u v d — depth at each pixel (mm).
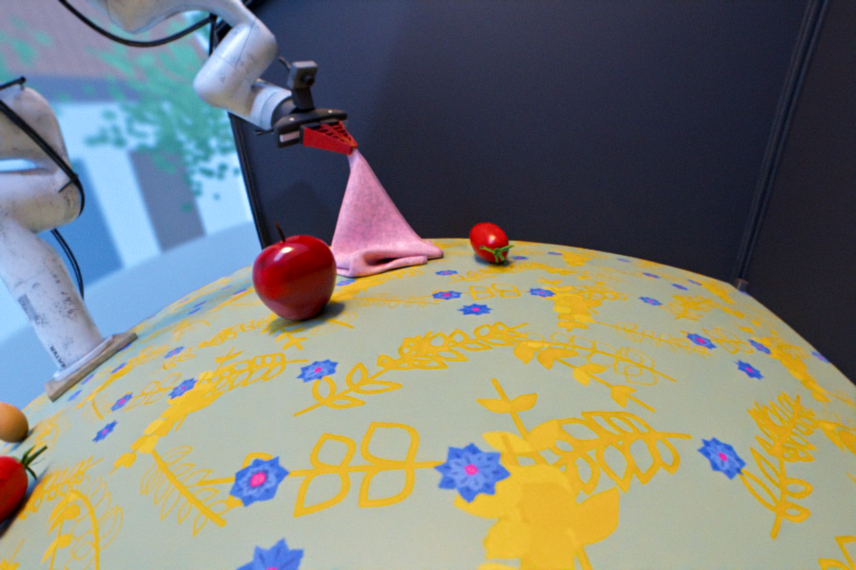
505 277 296
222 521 105
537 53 238
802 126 127
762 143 181
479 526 97
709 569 71
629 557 81
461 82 309
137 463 136
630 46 182
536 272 310
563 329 196
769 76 125
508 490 106
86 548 94
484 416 136
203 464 130
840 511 66
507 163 391
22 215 161
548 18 193
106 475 131
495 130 356
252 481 120
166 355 260
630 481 101
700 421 119
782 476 87
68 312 261
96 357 310
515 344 183
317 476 119
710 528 81
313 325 240
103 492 121
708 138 219
